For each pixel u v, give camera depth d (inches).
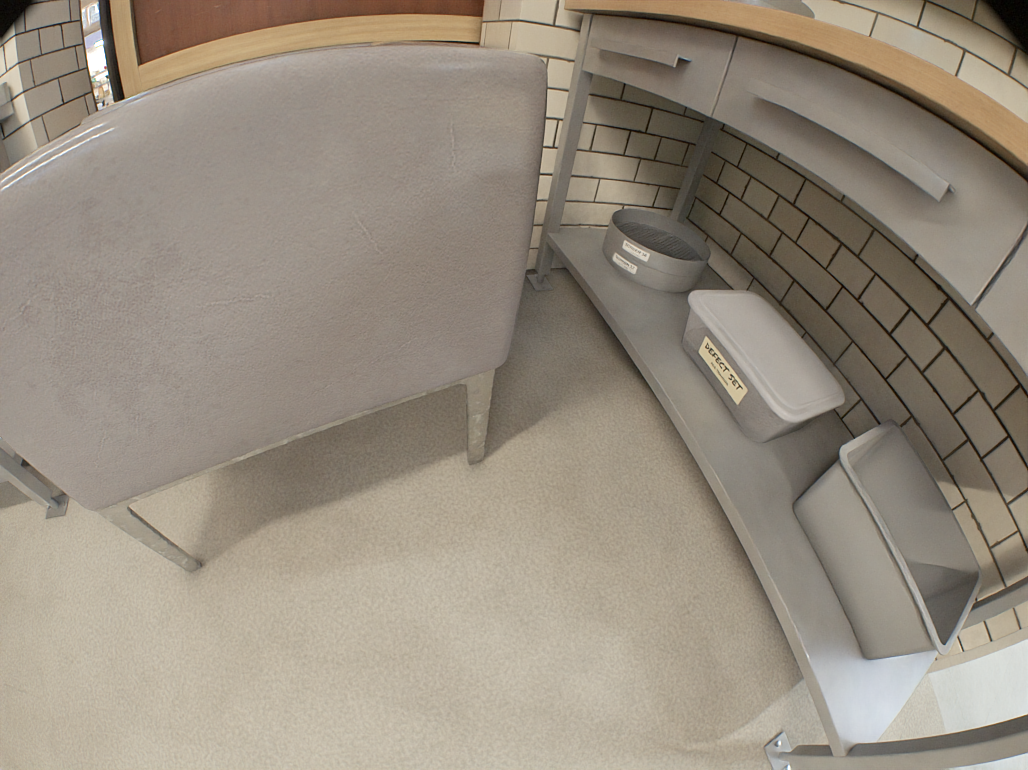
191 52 23.67
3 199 4.05
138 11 15.81
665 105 35.85
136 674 17.67
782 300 37.54
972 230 7.30
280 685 20.53
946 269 8.97
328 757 18.28
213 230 9.73
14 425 8.32
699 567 29.57
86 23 118.10
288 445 31.74
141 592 21.48
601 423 37.41
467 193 13.71
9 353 6.81
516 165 13.67
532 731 21.28
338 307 14.82
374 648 23.40
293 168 9.81
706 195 43.70
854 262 27.65
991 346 16.21
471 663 23.74
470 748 20.19
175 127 6.72
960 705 19.01
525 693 22.85
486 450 34.09
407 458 32.65
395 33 32.17
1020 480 14.32
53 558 20.06
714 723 21.80
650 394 40.60
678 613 27.10
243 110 7.58
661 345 33.38
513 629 25.50
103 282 8.27
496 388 38.40
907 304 23.40
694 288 40.75
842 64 9.16
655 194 46.62
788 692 23.01
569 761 20.12
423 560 27.73
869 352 28.47
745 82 14.79
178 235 9.09
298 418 18.34
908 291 22.97
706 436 27.74
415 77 9.40
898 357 25.46
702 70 17.01
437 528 29.37
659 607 27.33
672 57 17.34
